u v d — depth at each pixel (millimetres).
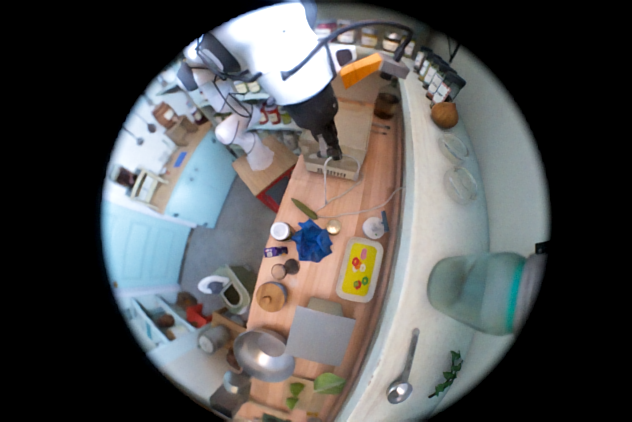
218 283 927
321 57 96
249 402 372
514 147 109
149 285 909
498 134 140
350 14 296
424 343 133
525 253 90
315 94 138
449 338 131
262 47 67
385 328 146
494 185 165
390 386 110
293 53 80
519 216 109
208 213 1371
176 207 941
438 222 174
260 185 818
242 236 1539
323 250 576
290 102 134
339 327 387
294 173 735
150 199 823
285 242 619
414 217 166
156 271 1035
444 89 178
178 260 1386
